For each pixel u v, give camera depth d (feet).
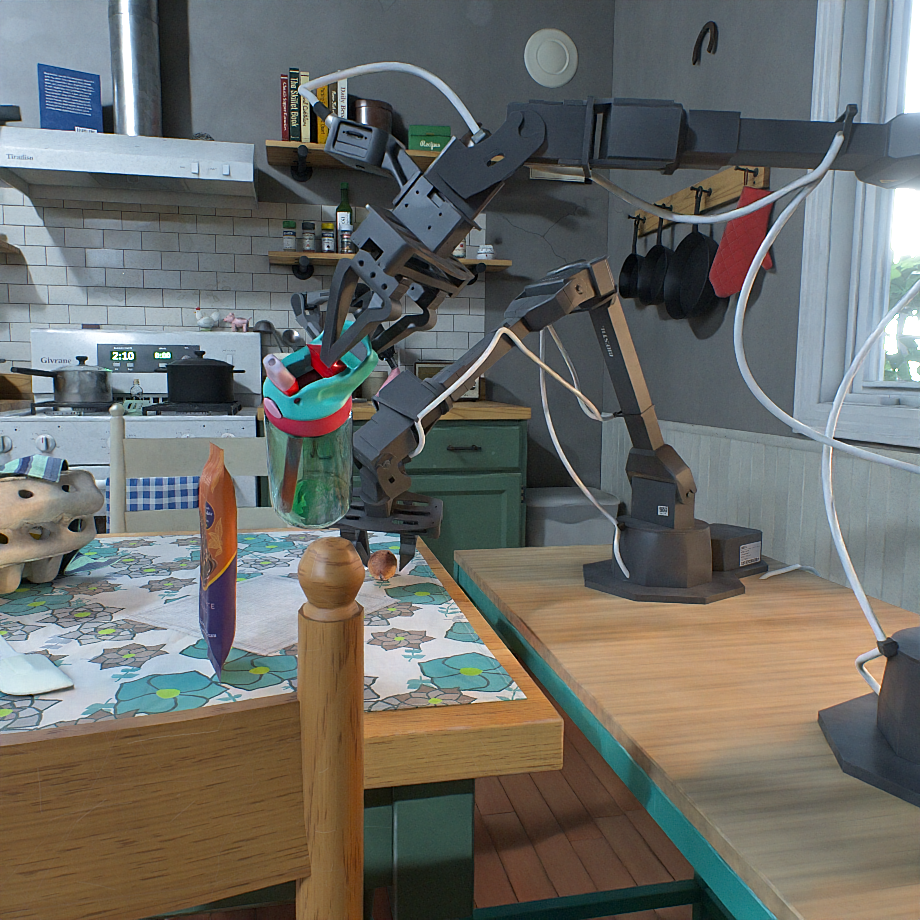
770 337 6.930
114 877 0.976
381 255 1.688
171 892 1.002
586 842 5.735
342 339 1.881
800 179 1.742
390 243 1.680
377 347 2.056
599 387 10.617
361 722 1.066
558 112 1.735
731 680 2.405
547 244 10.255
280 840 1.054
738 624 2.943
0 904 0.936
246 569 3.455
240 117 9.321
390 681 2.226
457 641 2.560
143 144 8.033
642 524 3.447
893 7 5.972
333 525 3.139
